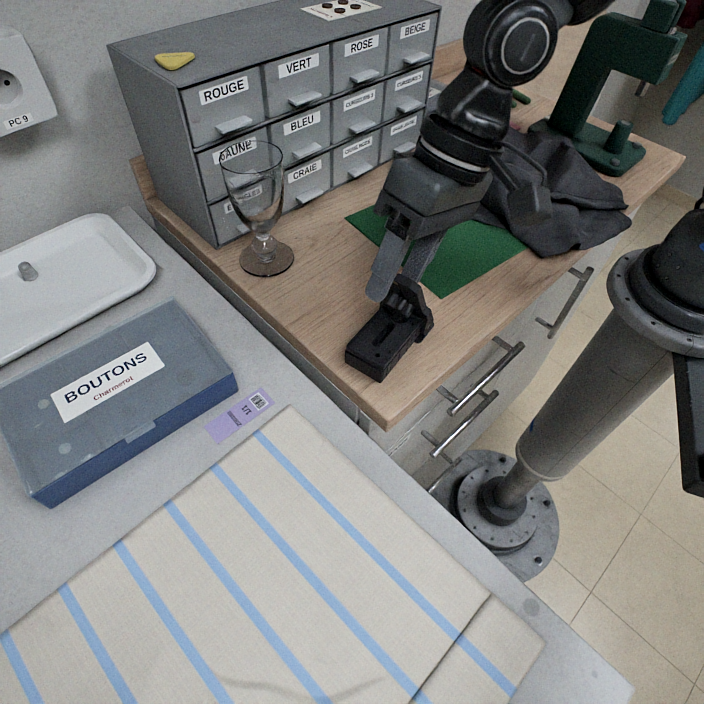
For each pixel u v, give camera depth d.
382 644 0.332
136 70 0.474
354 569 0.364
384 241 0.393
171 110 0.463
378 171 0.723
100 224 0.603
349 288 0.560
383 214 0.373
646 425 1.469
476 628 0.337
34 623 0.332
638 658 1.068
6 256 0.552
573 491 1.328
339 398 0.515
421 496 0.404
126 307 0.533
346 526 0.385
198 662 0.321
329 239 0.617
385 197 0.362
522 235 0.616
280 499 0.397
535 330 0.889
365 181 0.705
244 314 0.608
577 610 1.134
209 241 0.598
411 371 0.486
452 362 0.495
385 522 0.387
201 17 0.583
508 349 0.641
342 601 0.349
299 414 0.450
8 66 0.440
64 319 0.487
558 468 0.847
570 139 0.776
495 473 1.243
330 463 0.419
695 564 1.203
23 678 0.310
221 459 0.419
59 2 0.471
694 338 0.502
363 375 0.482
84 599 0.344
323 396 0.465
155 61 0.468
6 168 0.532
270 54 0.483
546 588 1.165
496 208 0.634
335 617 0.342
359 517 0.389
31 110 0.478
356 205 0.665
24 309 0.524
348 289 0.559
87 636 0.328
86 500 0.393
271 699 0.309
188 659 0.322
